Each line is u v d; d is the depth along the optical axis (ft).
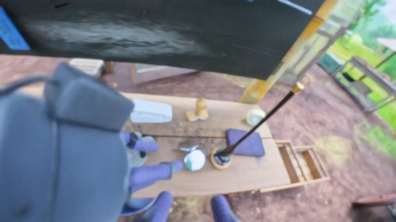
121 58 0.906
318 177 3.624
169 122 1.167
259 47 0.912
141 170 0.279
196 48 0.899
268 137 1.304
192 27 0.778
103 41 0.788
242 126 1.315
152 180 0.306
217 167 0.974
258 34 0.831
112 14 0.669
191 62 0.992
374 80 8.488
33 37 0.687
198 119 1.214
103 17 0.674
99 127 0.198
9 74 4.310
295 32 0.817
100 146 0.193
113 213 0.195
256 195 3.706
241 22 0.765
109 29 0.733
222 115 1.348
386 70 21.820
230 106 1.453
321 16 0.771
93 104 0.174
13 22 0.596
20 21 0.601
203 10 0.701
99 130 0.211
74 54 0.829
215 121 1.282
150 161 0.933
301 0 0.655
